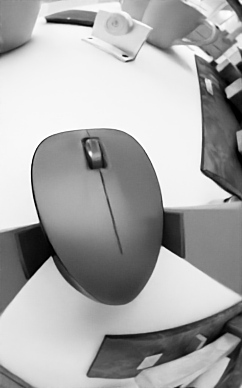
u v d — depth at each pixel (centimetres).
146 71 12.0
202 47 22.8
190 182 11.3
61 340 5.9
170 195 10.4
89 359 6.0
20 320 5.3
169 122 11.5
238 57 16.2
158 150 10.6
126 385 5.6
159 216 5.8
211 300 11.1
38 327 5.7
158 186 6.5
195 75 16.1
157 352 7.0
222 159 12.1
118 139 7.3
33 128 7.7
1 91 6.7
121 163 6.1
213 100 14.4
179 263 10.0
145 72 11.9
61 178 5.2
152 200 5.9
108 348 6.4
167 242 6.1
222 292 11.9
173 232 5.5
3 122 6.8
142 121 10.5
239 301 13.8
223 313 11.0
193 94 14.2
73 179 5.2
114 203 5.1
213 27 6.4
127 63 11.3
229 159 12.5
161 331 8.4
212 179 12.5
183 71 14.9
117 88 10.3
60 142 6.3
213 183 12.5
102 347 6.4
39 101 7.9
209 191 12.1
